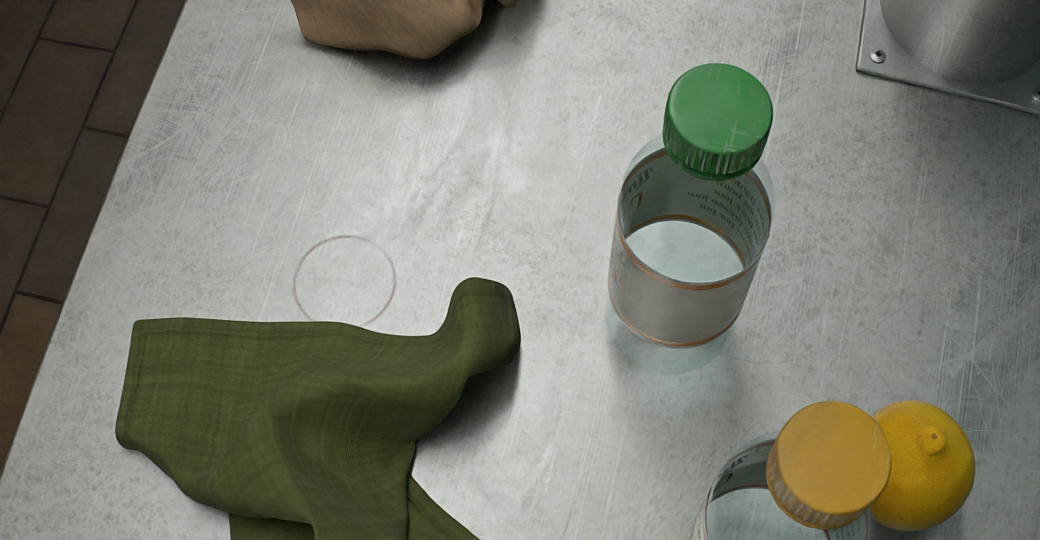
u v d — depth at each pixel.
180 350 0.653
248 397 0.650
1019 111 0.707
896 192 0.689
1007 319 0.662
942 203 0.686
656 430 0.643
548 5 0.734
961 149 0.698
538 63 0.720
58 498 0.634
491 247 0.680
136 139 0.706
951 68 0.702
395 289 0.672
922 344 0.658
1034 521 0.623
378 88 0.715
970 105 0.708
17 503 0.633
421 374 0.601
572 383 0.653
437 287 0.672
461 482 0.635
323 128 0.706
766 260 0.675
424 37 0.691
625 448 0.640
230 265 0.678
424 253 0.679
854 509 0.427
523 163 0.697
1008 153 0.697
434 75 0.718
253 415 0.600
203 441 0.632
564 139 0.702
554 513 0.629
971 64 0.693
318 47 0.725
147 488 0.635
